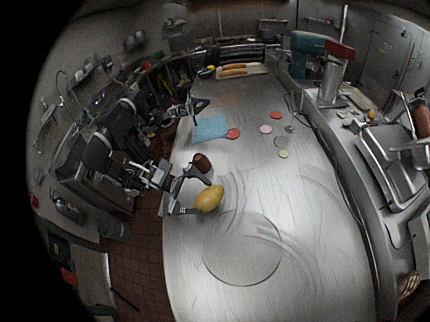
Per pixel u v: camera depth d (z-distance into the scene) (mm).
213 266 339
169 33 1936
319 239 383
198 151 612
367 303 186
